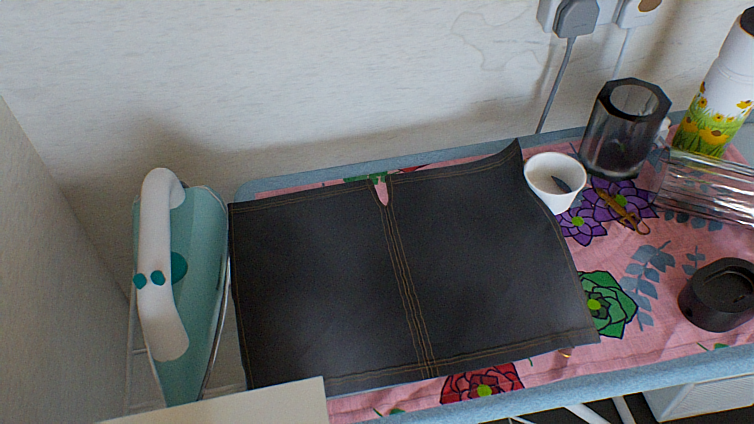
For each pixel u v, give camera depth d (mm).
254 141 914
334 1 767
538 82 934
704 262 742
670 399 1412
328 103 886
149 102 829
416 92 902
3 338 690
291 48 806
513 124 992
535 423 1504
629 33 831
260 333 697
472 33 843
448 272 739
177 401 633
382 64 853
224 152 919
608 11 816
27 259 775
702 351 672
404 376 660
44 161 870
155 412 506
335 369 667
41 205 841
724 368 665
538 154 795
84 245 973
